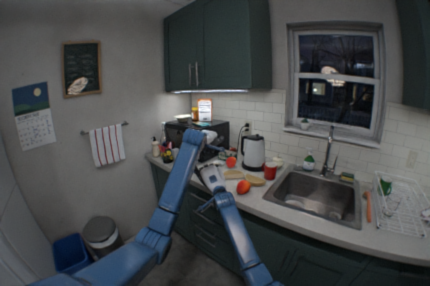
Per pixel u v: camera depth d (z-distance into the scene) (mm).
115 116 1164
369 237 426
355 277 444
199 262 1269
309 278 637
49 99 746
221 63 1008
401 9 338
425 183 476
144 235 457
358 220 531
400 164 618
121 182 1284
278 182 939
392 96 601
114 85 1105
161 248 435
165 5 1230
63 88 800
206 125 1250
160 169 1372
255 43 877
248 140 1088
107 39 961
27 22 452
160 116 1490
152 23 1198
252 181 925
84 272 194
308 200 998
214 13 927
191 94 1721
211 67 1069
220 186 738
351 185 798
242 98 1331
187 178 582
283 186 988
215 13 923
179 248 1422
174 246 1444
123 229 1330
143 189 1468
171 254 1344
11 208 411
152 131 1454
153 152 1363
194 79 1191
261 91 1204
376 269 371
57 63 731
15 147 585
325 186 914
